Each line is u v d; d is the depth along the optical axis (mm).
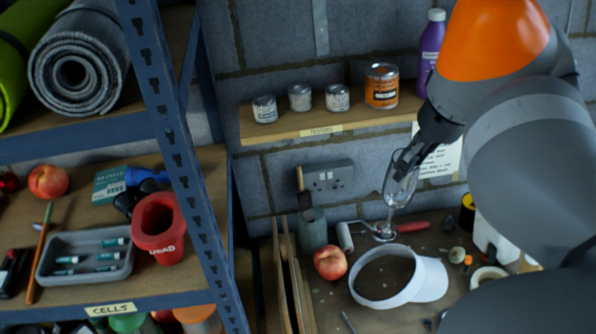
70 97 534
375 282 1186
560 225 338
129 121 560
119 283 794
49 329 1042
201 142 1128
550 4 1021
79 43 494
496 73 517
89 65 513
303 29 989
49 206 938
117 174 1033
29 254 857
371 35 1019
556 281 282
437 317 1080
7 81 518
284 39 998
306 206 1217
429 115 647
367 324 1087
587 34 1083
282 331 1027
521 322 263
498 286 300
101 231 868
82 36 489
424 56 950
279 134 955
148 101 545
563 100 381
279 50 1012
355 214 1352
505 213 377
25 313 760
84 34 488
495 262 1182
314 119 984
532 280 291
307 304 1137
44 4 673
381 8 983
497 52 497
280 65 1034
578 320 250
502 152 376
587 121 373
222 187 987
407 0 978
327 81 1075
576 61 1102
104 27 528
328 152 1201
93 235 872
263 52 1009
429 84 624
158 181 998
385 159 1242
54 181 961
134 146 1106
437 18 900
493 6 475
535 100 383
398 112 978
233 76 1034
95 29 510
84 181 1050
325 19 980
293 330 1079
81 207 974
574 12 1040
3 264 830
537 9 486
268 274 1240
